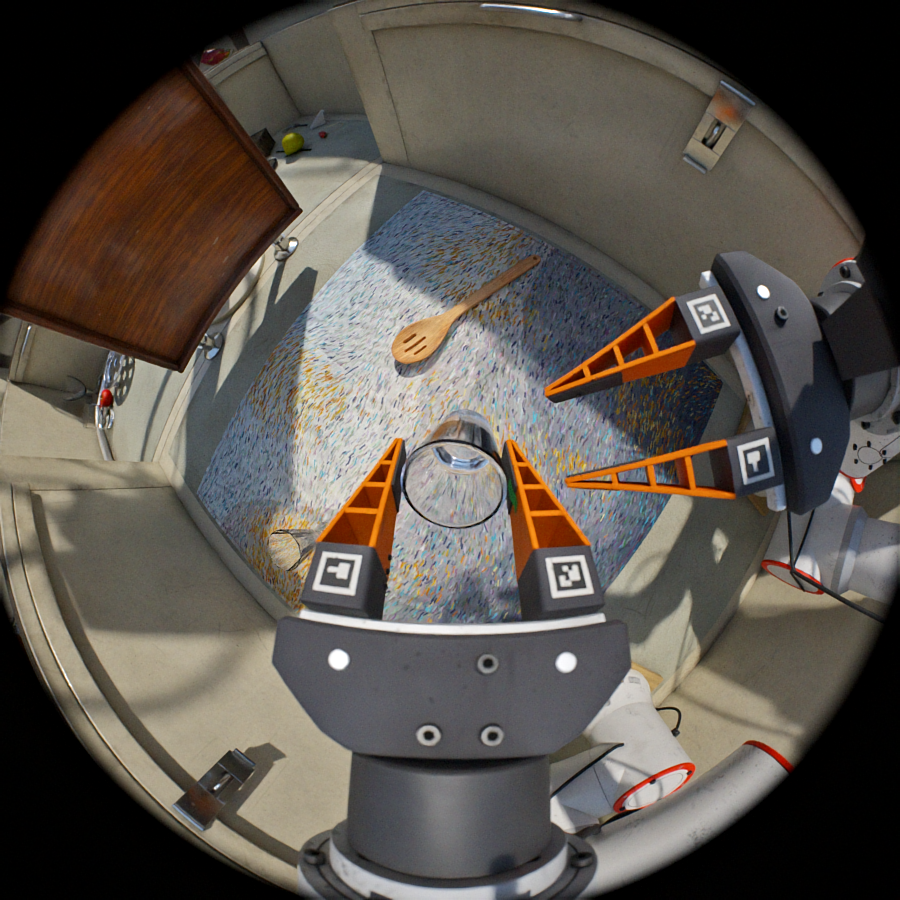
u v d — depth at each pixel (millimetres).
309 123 522
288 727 245
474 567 389
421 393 411
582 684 54
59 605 98
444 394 408
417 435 408
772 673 170
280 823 100
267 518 427
